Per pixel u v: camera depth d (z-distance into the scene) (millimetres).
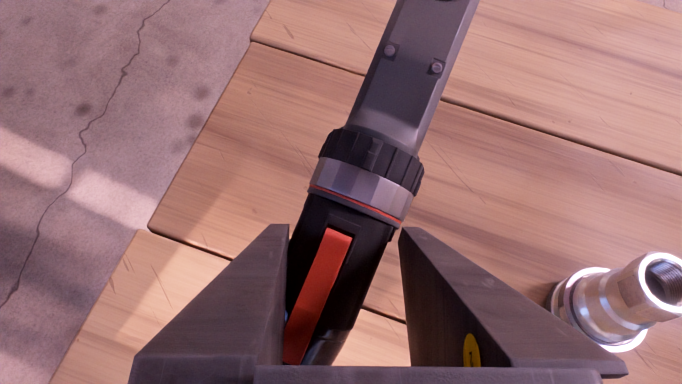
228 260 336
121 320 312
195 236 340
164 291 321
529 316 95
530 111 403
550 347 82
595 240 356
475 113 400
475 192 368
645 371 317
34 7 1468
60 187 1217
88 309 1092
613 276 281
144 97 1349
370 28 433
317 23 432
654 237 360
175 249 334
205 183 358
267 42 421
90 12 1472
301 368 70
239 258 126
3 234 1156
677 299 261
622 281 265
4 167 1232
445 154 381
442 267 124
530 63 426
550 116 402
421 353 137
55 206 1194
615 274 280
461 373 71
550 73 423
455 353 105
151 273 326
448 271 121
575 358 78
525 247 350
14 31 1424
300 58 414
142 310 315
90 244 1158
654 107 413
